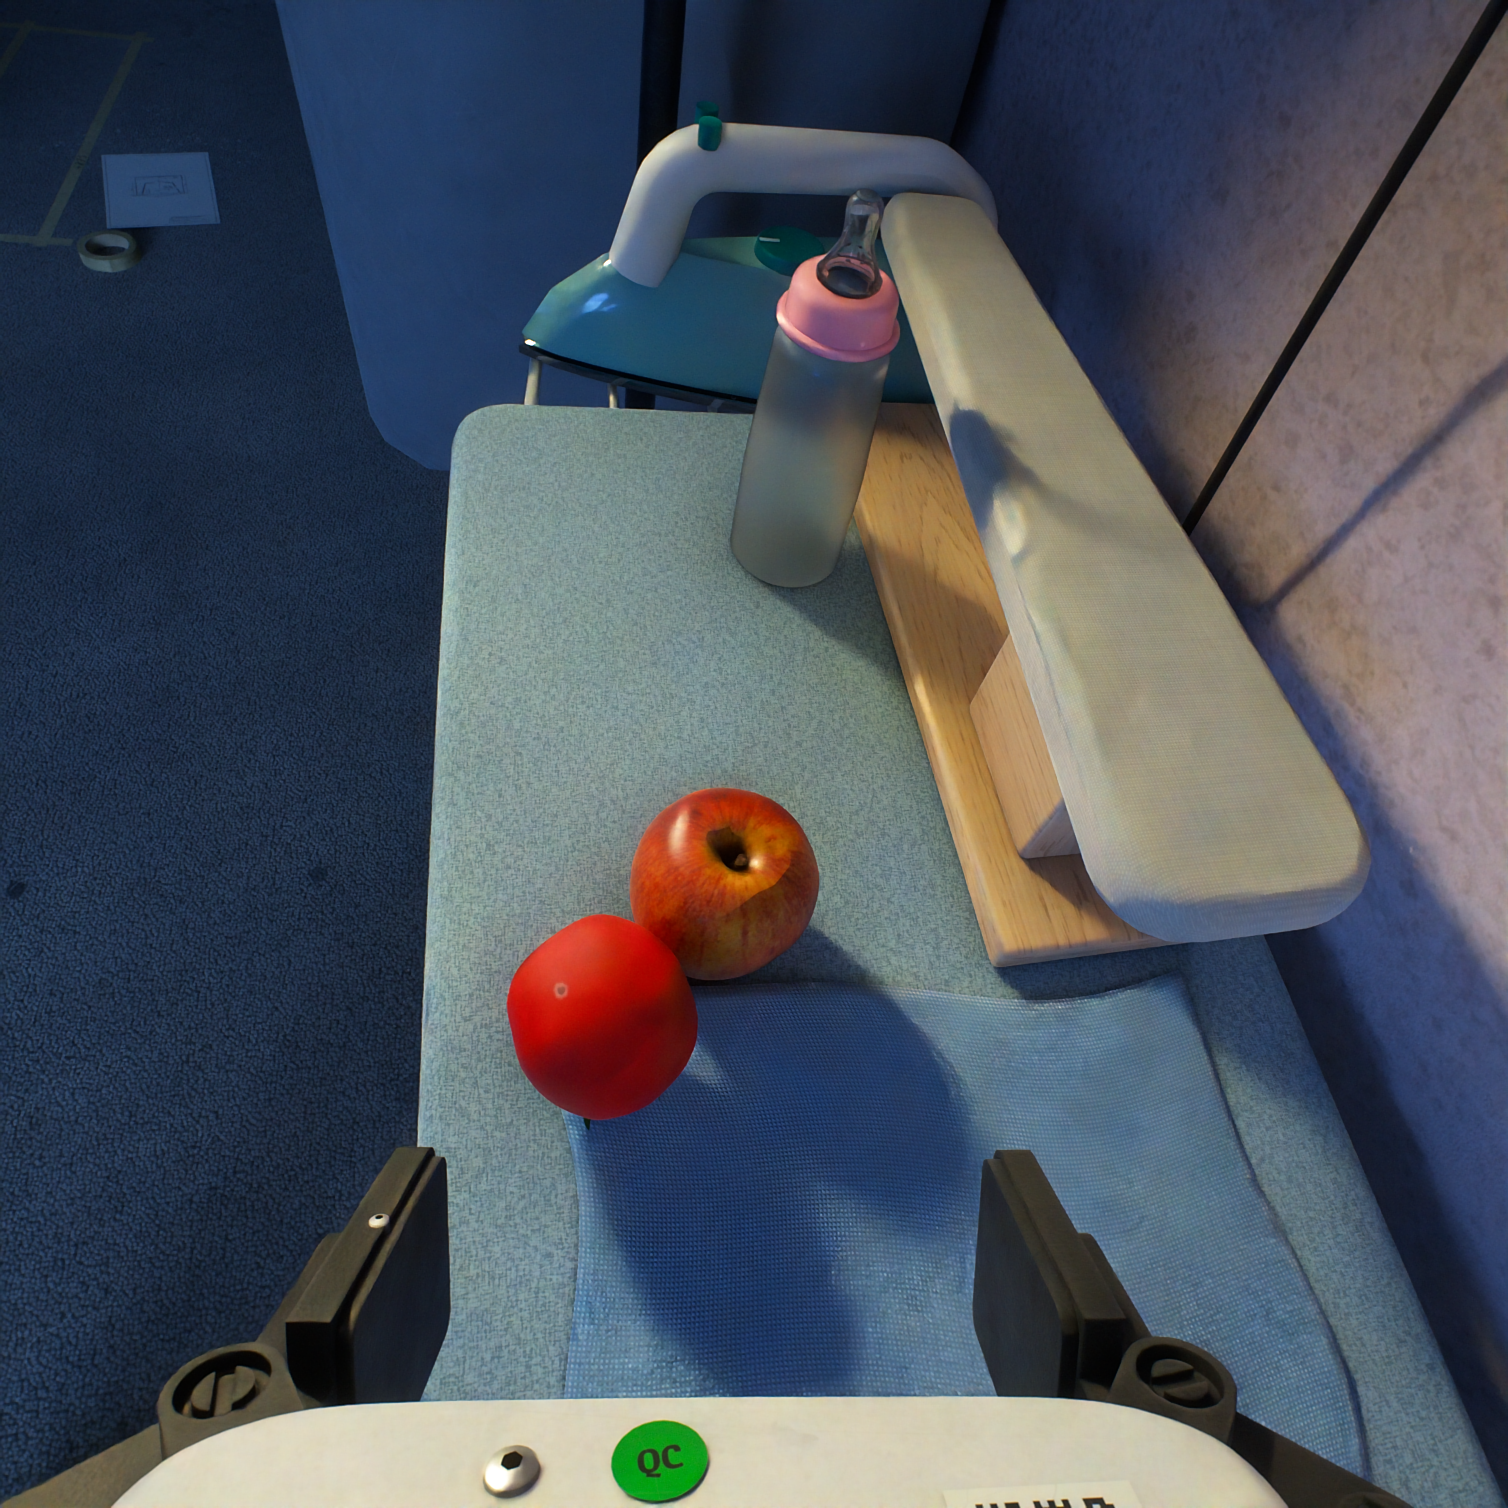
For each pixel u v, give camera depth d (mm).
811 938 386
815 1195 333
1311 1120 379
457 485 491
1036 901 396
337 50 657
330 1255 119
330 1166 1088
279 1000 1177
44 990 1136
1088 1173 352
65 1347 959
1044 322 457
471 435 509
